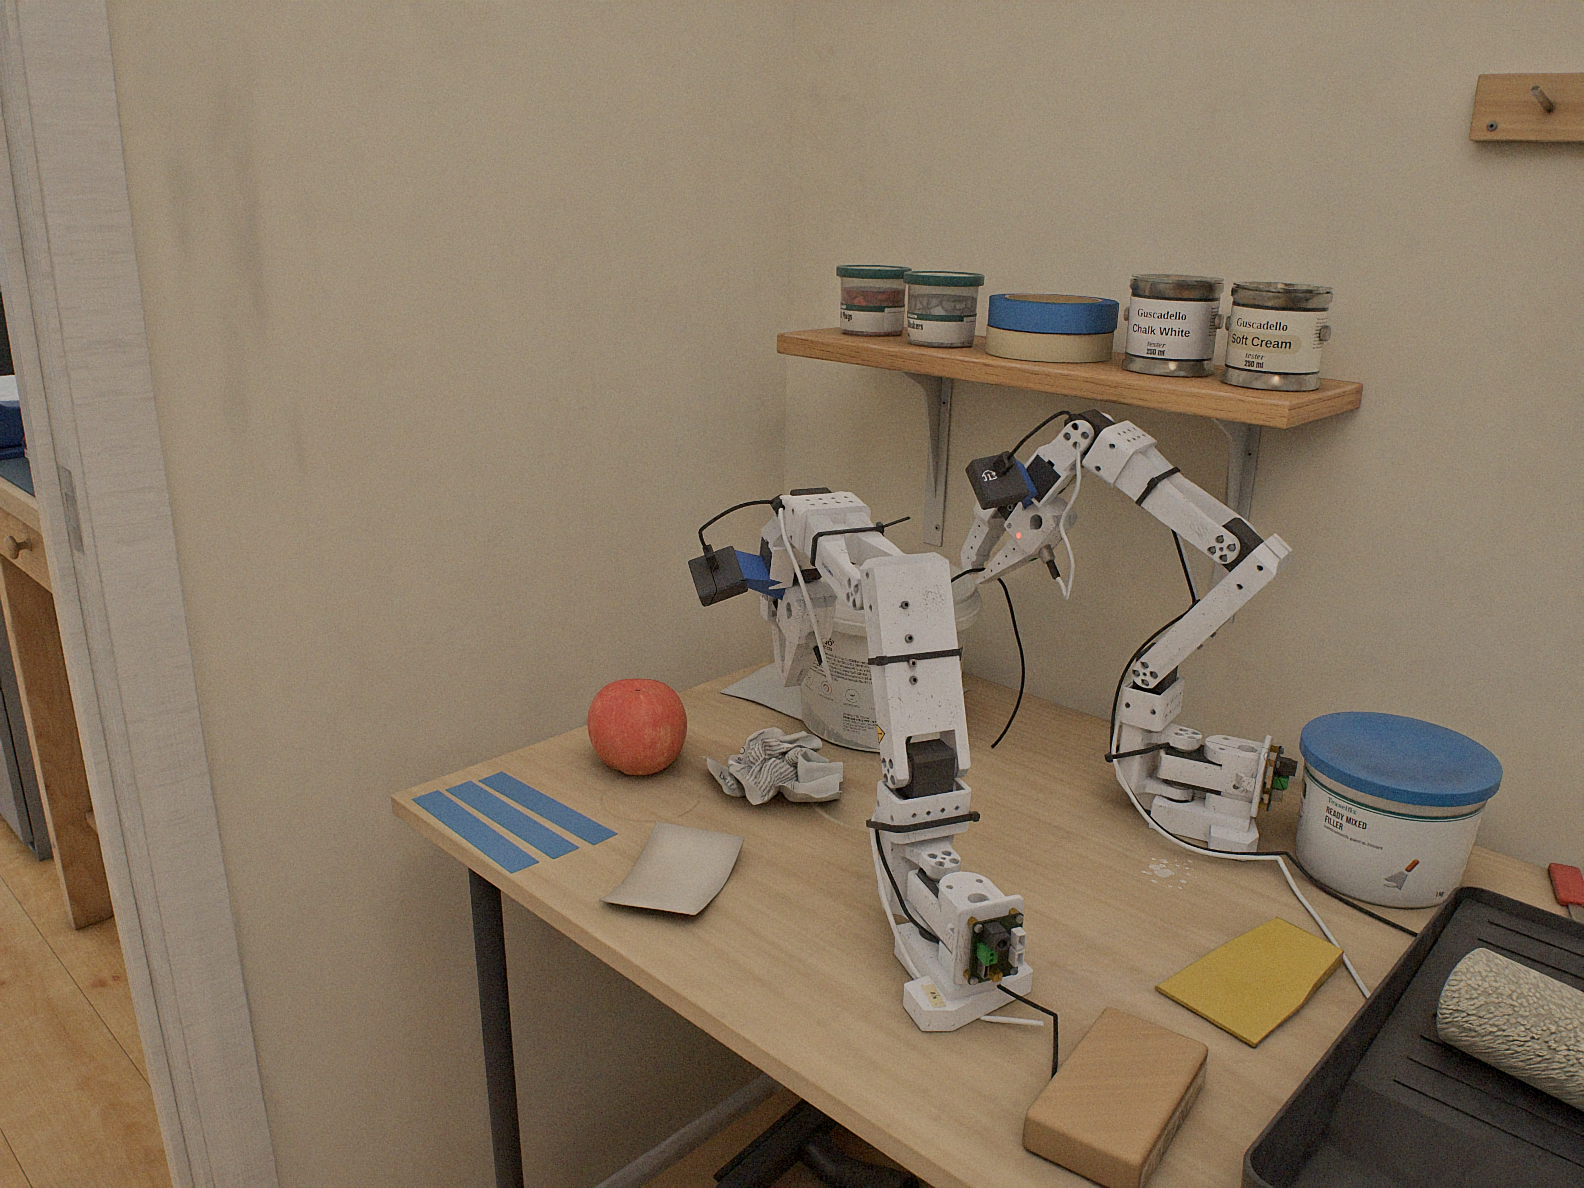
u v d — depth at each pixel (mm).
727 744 1078
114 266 829
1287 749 1044
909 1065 683
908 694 749
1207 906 843
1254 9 925
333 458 997
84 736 950
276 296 930
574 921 814
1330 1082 614
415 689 1109
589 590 1231
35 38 764
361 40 929
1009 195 1115
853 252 1258
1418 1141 605
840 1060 686
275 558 981
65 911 2137
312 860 1072
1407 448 921
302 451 976
